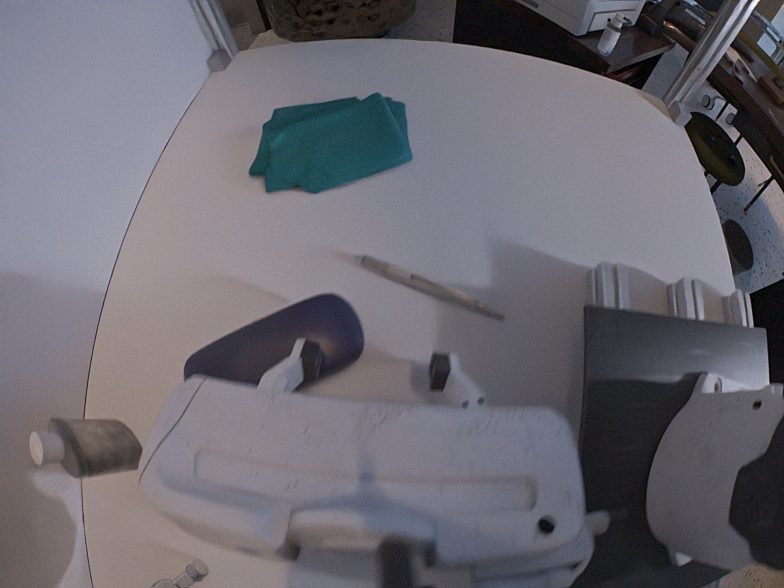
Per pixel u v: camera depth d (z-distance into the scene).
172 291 0.290
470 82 0.357
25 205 0.164
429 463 0.123
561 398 0.248
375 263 0.279
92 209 0.255
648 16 0.492
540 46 0.575
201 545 0.216
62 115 0.178
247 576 0.208
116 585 0.189
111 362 0.270
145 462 0.095
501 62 0.372
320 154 0.301
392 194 0.308
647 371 0.214
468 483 0.118
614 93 0.357
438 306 0.275
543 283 0.277
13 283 0.162
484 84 0.355
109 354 0.272
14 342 0.164
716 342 0.215
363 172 0.303
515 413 0.146
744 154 1.275
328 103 0.340
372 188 0.311
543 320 0.268
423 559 0.113
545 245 0.288
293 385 0.178
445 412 0.145
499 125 0.333
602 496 0.189
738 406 0.143
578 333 0.263
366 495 0.111
